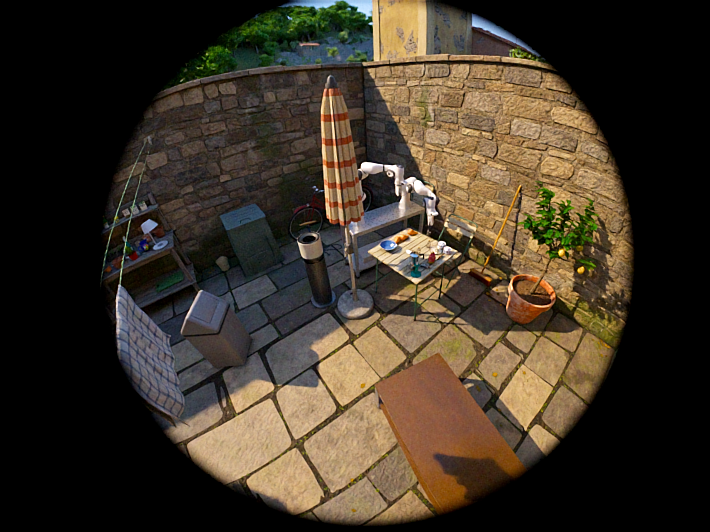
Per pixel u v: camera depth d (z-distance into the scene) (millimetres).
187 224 3109
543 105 1918
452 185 3213
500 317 2650
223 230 3480
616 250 1882
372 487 1517
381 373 2232
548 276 2614
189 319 1787
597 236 2000
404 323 2666
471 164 2839
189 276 2945
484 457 1298
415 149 3445
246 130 3002
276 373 2261
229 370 2281
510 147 2368
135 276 2917
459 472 1249
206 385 2148
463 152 2860
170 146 2531
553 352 2244
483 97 2343
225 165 3054
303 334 2609
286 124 3282
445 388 1679
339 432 1839
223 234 3510
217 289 3213
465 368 2217
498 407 1903
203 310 1923
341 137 1617
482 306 2792
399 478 1557
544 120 1978
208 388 2124
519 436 1689
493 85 2195
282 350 2461
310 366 2314
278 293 3115
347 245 2280
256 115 2976
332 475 1589
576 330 2409
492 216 2911
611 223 1843
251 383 2178
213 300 2055
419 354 2366
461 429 1451
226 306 2127
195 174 2872
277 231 4071
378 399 1809
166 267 3173
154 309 2935
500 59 1978
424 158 3397
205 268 3580
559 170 2067
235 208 3439
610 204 1786
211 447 1698
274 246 3457
